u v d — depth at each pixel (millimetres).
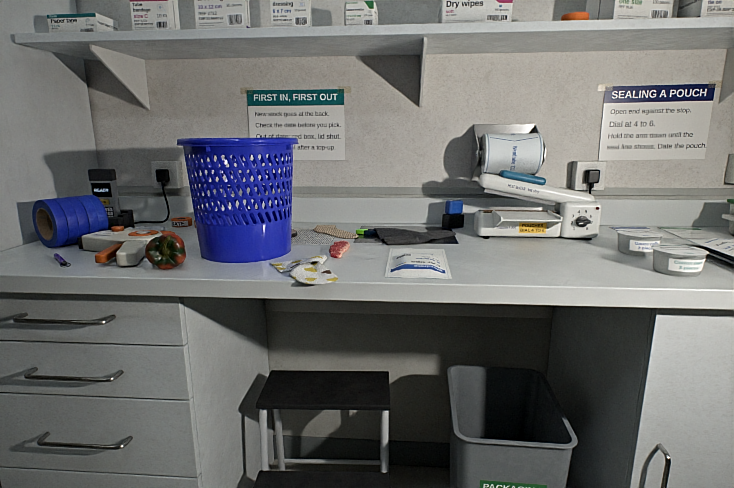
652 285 845
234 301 1281
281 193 1019
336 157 1440
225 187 956
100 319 990
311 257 986
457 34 1082
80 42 1153
